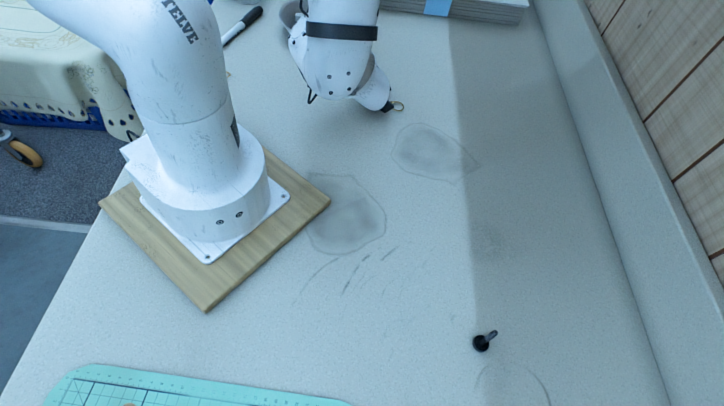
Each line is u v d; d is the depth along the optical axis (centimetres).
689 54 47.9
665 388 43.1
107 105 141.9
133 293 42.7
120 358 38.9
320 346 41.7
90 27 27.2
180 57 28.0
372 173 55.8
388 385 40.3
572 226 54.5
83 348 39.1
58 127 162.5
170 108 31.3
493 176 58.1
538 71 74.3
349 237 49.5
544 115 67.2
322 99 63.3
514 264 50.0
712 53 44.8
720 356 37.5
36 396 36.4
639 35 56.9
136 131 153.5
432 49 74.5
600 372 43.5
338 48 44.4
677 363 42.0
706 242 42.9
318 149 57.2
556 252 51.7
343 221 50.8
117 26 26.1
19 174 148.5
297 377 39.8
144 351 39.5
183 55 28.1
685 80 48.0
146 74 28.3
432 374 41.4
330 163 56.0
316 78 47.2
